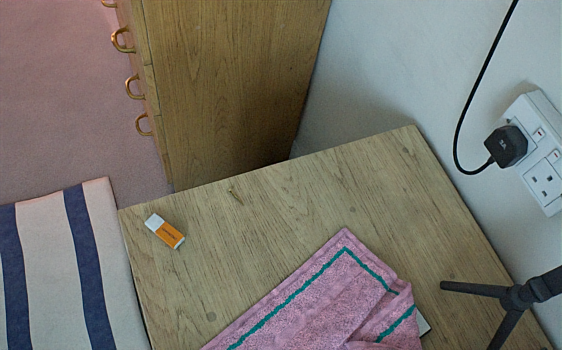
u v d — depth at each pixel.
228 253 0.657
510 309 0.562
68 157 1.522
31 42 1.765
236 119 1.250
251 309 0.616
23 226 1.372
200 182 1.487
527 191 0.635
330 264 0.663
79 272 1.324
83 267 1.333
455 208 0.743
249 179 0.725
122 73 1.736
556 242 0.608
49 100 1.632
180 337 0.590
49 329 1.234
